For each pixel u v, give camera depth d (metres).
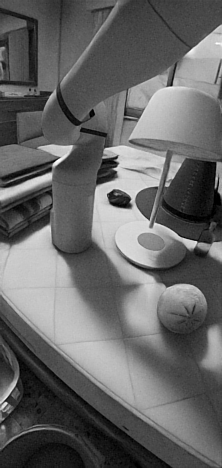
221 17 0.128
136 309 0.376
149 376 0.277
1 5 1.498
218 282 0.456
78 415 0.603
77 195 0.385
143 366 0.289
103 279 0.426
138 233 0.543
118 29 0.155
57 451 0.508
